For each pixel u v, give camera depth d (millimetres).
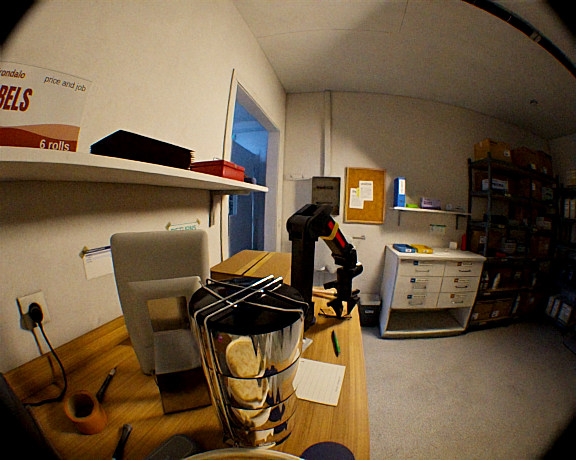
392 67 1455
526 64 537
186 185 706
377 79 1721
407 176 2047
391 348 1658
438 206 1861
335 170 2217
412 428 739
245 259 849
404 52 1190
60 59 159
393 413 910
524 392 508
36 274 221
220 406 192
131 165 310
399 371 1325
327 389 405
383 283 2131
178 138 731
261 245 3295
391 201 2117
